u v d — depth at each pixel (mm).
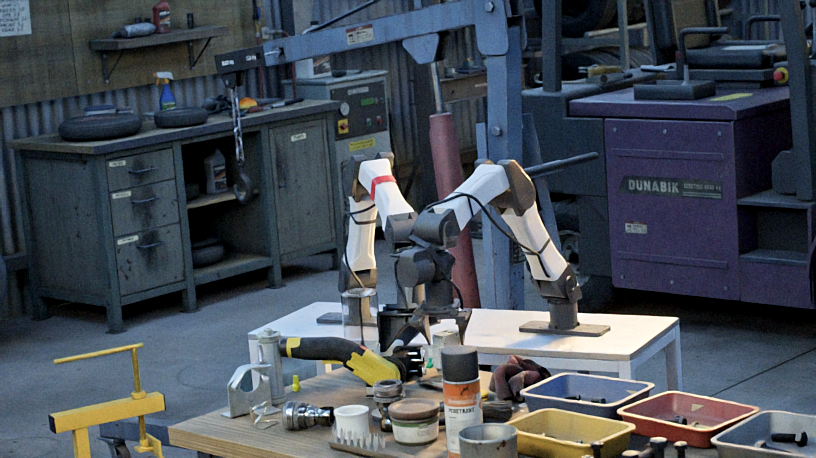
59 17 8333
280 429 3252
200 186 8808
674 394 3155
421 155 9823
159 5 8606
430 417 3081
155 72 8786
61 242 8098
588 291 7447
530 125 5102
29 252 8247
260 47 5647
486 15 4943
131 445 6158
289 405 3223
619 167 7167
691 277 7022
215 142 8757
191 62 8948
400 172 10210
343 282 3994
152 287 8037
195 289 8734
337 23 9888
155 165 8000
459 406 2931
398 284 3623
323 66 9398
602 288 7390
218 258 8505
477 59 10816
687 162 6931
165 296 8622
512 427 2878
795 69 6550
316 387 3524
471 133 10832
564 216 7458
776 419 2975
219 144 8739
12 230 8365
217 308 8260
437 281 3452
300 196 8698
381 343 3619
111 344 7699
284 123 8577
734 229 6838
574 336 3755
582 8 10810
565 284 3738
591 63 10480
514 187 3570
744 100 6853
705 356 6747
